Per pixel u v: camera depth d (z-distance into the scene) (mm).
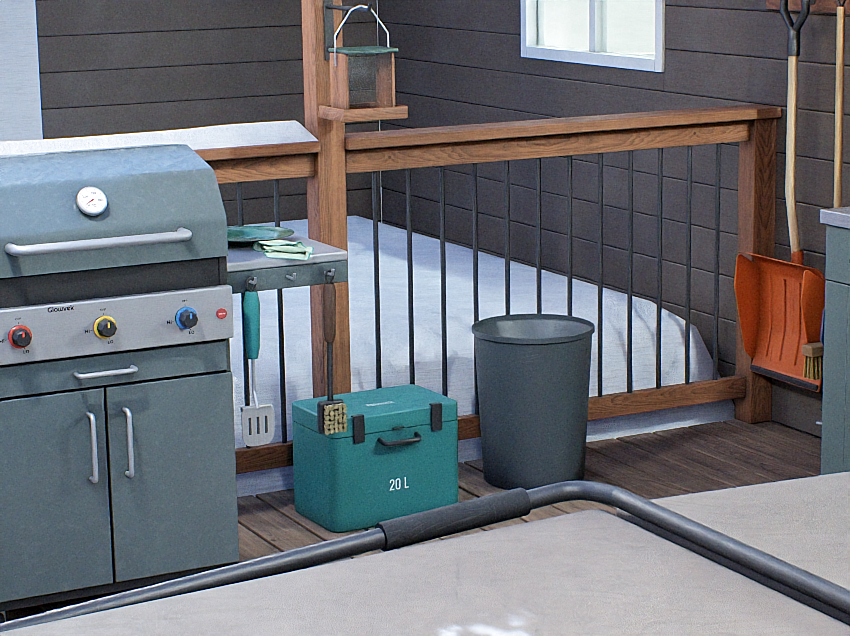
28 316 4658
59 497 4786
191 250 4837
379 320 6107
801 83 6490
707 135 6534
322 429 5119
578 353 5987
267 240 5164
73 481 4795
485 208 8464
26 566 4777
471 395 6481
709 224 7029
